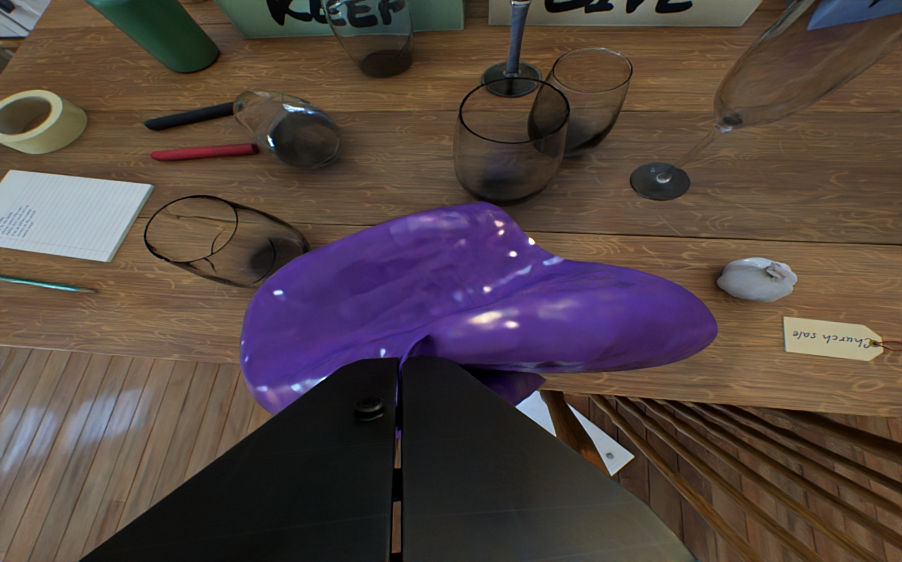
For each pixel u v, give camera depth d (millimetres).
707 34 361
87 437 1009
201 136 372
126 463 978
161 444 986
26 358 1103
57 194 357
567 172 323
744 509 234
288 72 392
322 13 377
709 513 217
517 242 231
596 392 262
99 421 1021
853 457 847
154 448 984
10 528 948
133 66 415
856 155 305
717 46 355
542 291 137
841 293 270
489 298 193
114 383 1054
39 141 367
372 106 367
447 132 348
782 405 249
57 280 330
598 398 444
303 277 177
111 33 438
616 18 365
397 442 940
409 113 360
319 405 64
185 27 360
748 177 307
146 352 300
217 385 1027
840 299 268
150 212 346
